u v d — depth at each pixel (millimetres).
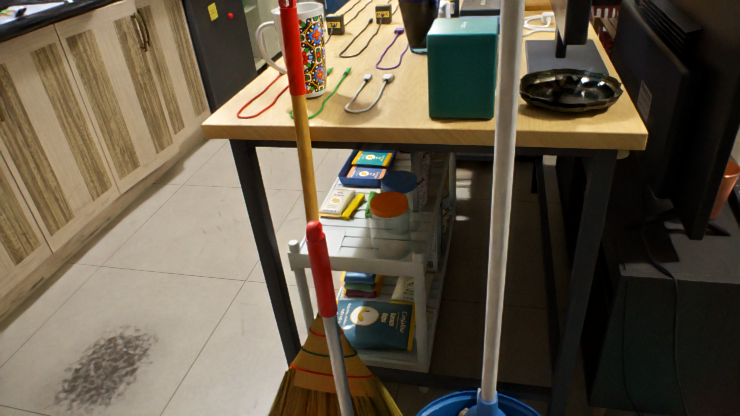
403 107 848
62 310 1691
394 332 1341
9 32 1542
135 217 2161
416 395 1309
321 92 914
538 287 1607
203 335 1547
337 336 673
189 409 1324
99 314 1661
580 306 931
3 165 1581
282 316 1128
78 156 1880
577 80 866
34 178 1697
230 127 849
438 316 1538
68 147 1832
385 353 1338
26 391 1409
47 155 1744
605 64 952
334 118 832
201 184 2361
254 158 931
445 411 996
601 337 1245
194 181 2391
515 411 971
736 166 977
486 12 1253
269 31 3716
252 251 1890
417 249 1084
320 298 631
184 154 2645
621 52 1309
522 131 742
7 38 1546
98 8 1910
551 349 1185
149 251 1942
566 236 1595
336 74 1023
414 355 1325
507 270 1687
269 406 1315
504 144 531
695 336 938
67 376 1446
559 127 738
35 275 1791
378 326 1350
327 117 838
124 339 1556
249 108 902
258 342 1506
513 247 1787
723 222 1002
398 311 1402
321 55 880
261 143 893
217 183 2356
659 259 926
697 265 903
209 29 2624
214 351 1489
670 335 949
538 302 1552
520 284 1626
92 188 1957
